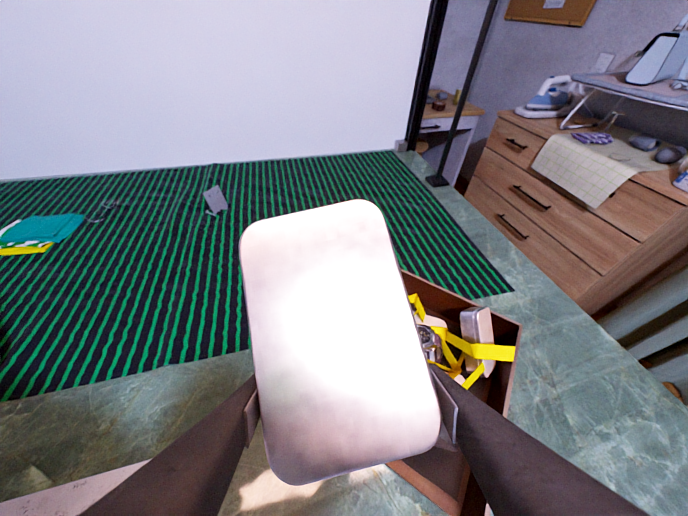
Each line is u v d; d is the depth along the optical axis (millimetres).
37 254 601
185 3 660
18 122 741
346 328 96
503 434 73
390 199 802
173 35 694
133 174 870
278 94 843
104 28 657
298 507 316
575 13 1346
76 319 487
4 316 486
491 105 1936
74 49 669
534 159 1245
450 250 645
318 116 919
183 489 58
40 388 403
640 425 388
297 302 99
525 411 396
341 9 739
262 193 808
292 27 739
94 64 696
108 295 526
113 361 433
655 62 880
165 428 370
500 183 1456
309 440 88
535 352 463
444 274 588
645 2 1116
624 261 1002
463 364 432
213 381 415
